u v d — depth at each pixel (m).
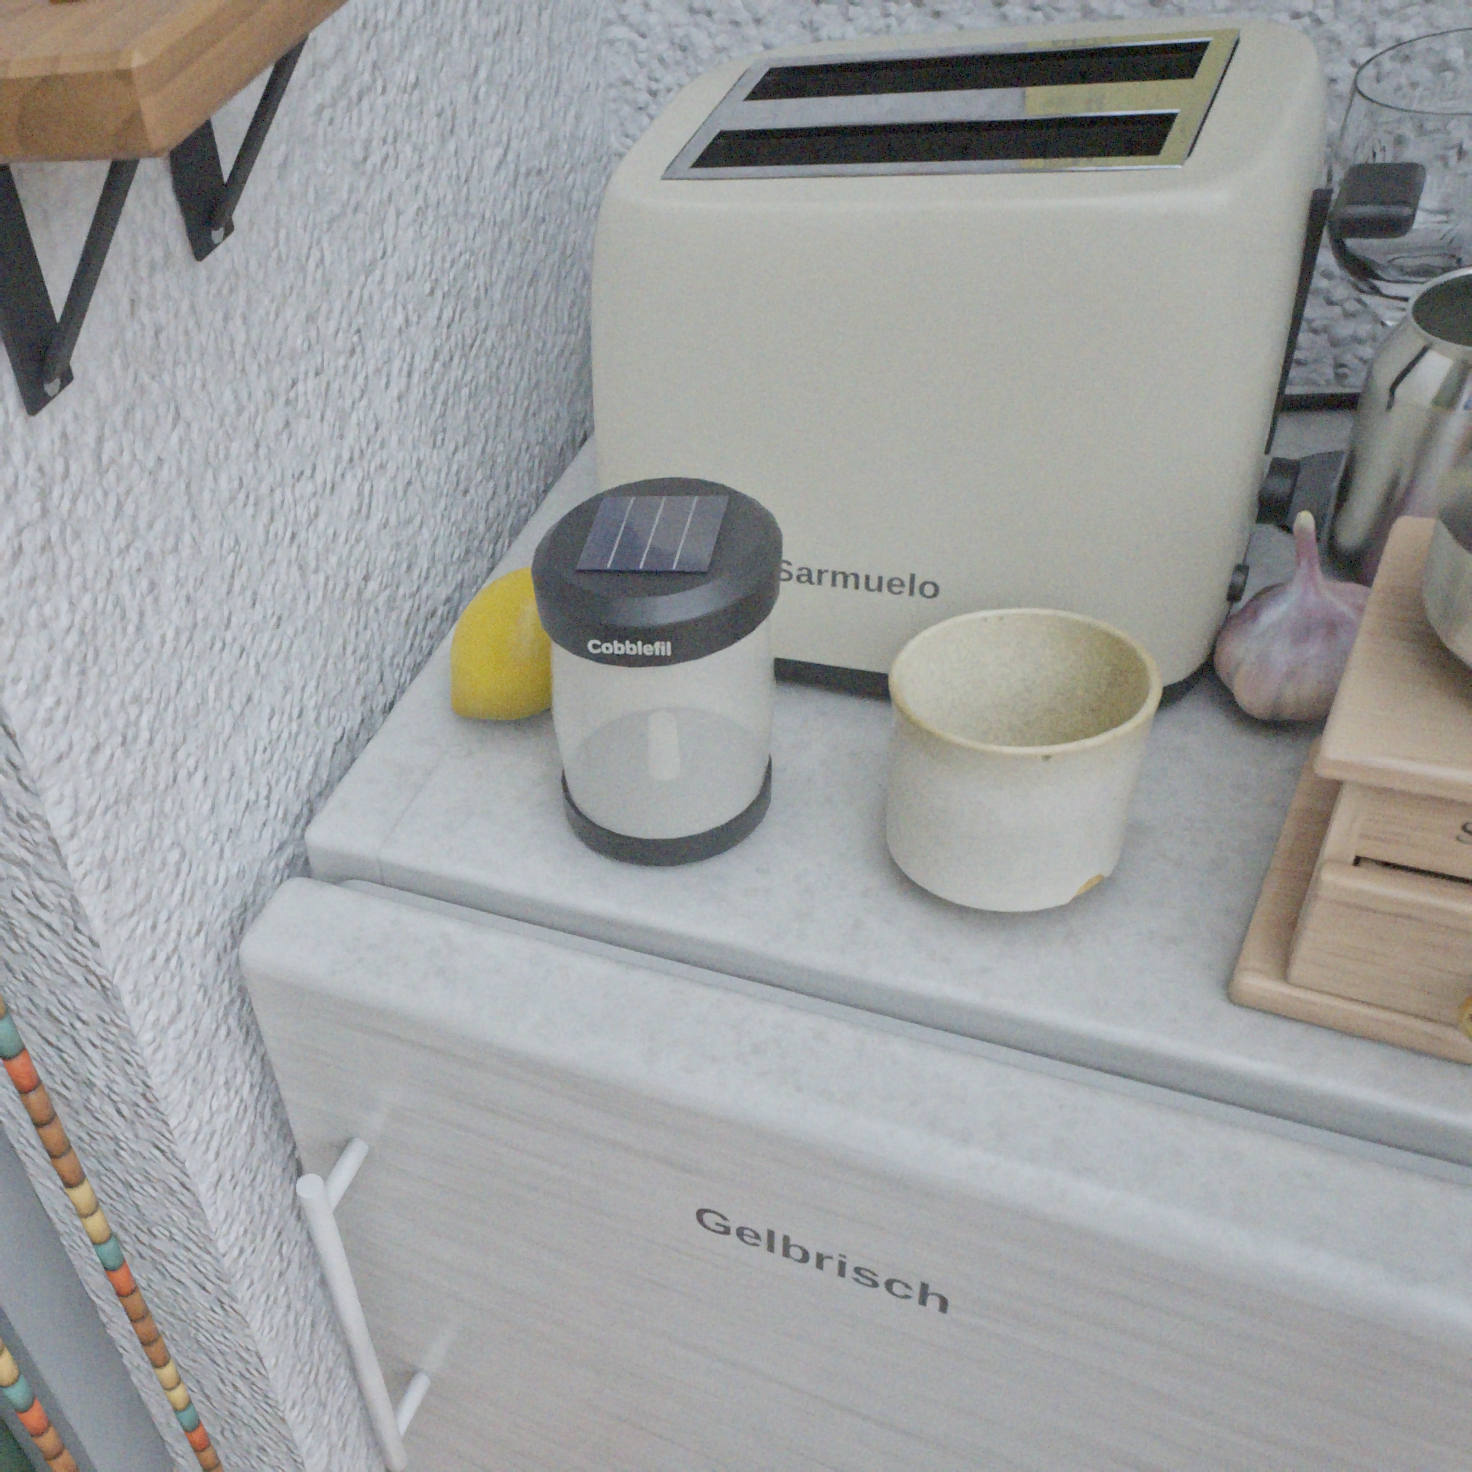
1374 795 0.425
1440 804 0.416
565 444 0.850
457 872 0.615
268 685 0.650
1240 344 0.480
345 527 0.673
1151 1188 0.453
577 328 0.828
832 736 0.611
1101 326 0.484
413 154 0.652
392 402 0.684
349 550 0.681
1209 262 0.465
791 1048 0.519
